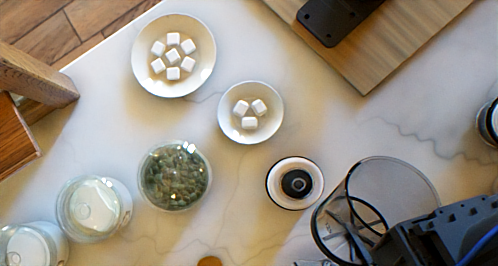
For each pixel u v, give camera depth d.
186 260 0.890
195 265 0.886
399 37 0.774
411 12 0.768
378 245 0.536
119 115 0.912
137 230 0.912
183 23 0.860
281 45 0.831
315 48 0.808
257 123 0.842
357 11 0.780
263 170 0.848
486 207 0.474
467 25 0.756
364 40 0.788
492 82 0.750
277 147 0.840
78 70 0.930
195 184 0.826
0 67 0.641
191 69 0.862
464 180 0.766
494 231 0.414
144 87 0.877
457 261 0.450
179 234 0.891
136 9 1.804
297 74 0.826
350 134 0.808
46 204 0.959
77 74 0.931
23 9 1.925
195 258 0.885
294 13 0.815
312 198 0.751
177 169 0.832
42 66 0.790
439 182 0.776
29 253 0.912
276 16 0.831
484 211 0.467
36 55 1.918
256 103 0.828
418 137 0.781
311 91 0.821
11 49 0.688
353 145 0.808
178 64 0.874
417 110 0.780
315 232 0.618
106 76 0.916
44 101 0.847
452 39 0.763
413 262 0.470
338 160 0.815
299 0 0.812
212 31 0.861
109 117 0.918
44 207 0.960
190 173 0.826
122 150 0.914
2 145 0.731
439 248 0.463
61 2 1.881
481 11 0.750
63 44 1.886
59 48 1.891
